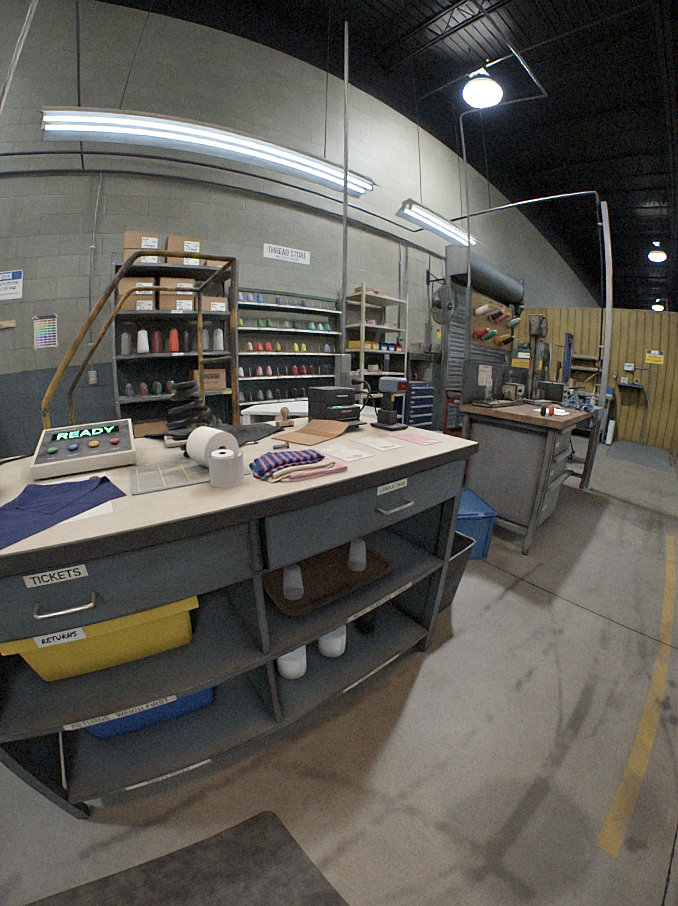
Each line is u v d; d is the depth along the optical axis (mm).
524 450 1800
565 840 348
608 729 639
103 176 1921
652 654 872
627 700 717
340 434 979
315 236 3388
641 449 4327
